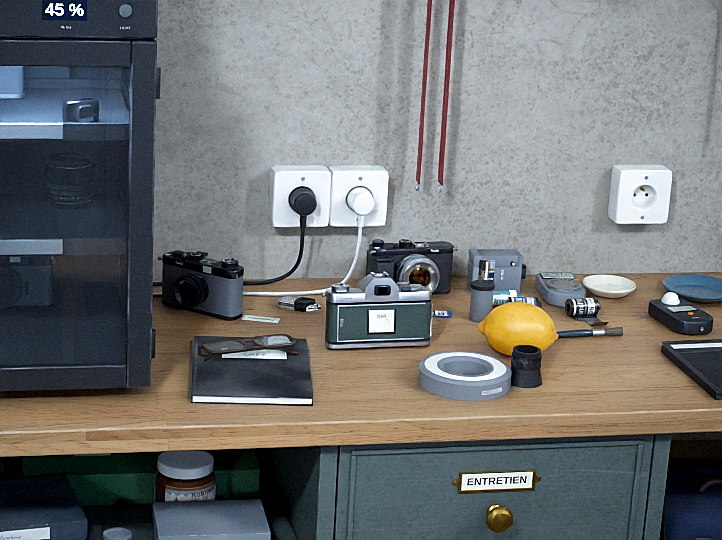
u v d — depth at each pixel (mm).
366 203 2598
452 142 2667
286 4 2552
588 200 2741
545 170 2711
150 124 2089
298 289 2630
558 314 2582
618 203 2712
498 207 2714
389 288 2388
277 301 2544
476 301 2522
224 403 2195
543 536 2292
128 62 2062
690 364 2380
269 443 2151
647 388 2319
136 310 2156
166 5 2518
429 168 2672
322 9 2565
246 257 2656
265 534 2253
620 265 2785
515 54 2645
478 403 2240
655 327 2550
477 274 2644
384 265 2581
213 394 2193
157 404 2183
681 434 2886
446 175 2681
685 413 2256
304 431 2156
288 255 2669
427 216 2695
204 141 2589
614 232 2766
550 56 2657
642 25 2672
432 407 2220
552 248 2753
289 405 2202
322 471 2199
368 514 2231
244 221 2638
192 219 2621
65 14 2030
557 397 2273
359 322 2390
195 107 2571
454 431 2197
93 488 2410
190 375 2280
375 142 2642
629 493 2298
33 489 2315
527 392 2284
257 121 2596
